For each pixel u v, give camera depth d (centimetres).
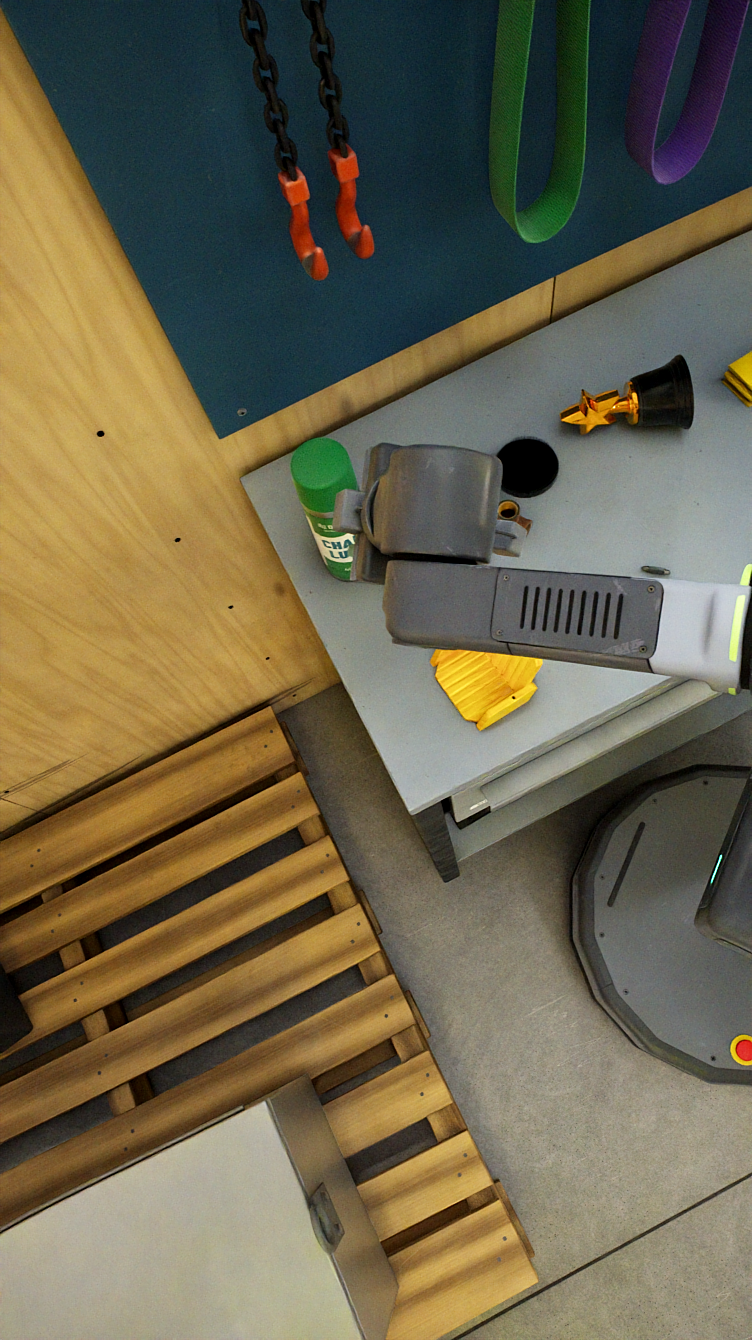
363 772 185.2
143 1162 121.3
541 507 101.8
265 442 108.0
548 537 100.2
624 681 92.9
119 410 92.2
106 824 173.1
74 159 66.5
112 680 143.6
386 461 64.5
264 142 71.2
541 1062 160.8
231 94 66.2
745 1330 142.5
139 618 130.5
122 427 94.6
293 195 69.4
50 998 162.2
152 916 180.2
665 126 89.8
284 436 108.7
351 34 66.3
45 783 167.2
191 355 88.3
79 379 86.1
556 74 78.1
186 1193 119.1
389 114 74.2
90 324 81.0
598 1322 145.0
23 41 56.9
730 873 89.1
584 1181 152.7
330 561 97.4
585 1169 153.4
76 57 59.0
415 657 97.0
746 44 85.5
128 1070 155.8
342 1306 111.8
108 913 166.6
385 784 183.6
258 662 163.8
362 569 65.2
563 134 78.9
